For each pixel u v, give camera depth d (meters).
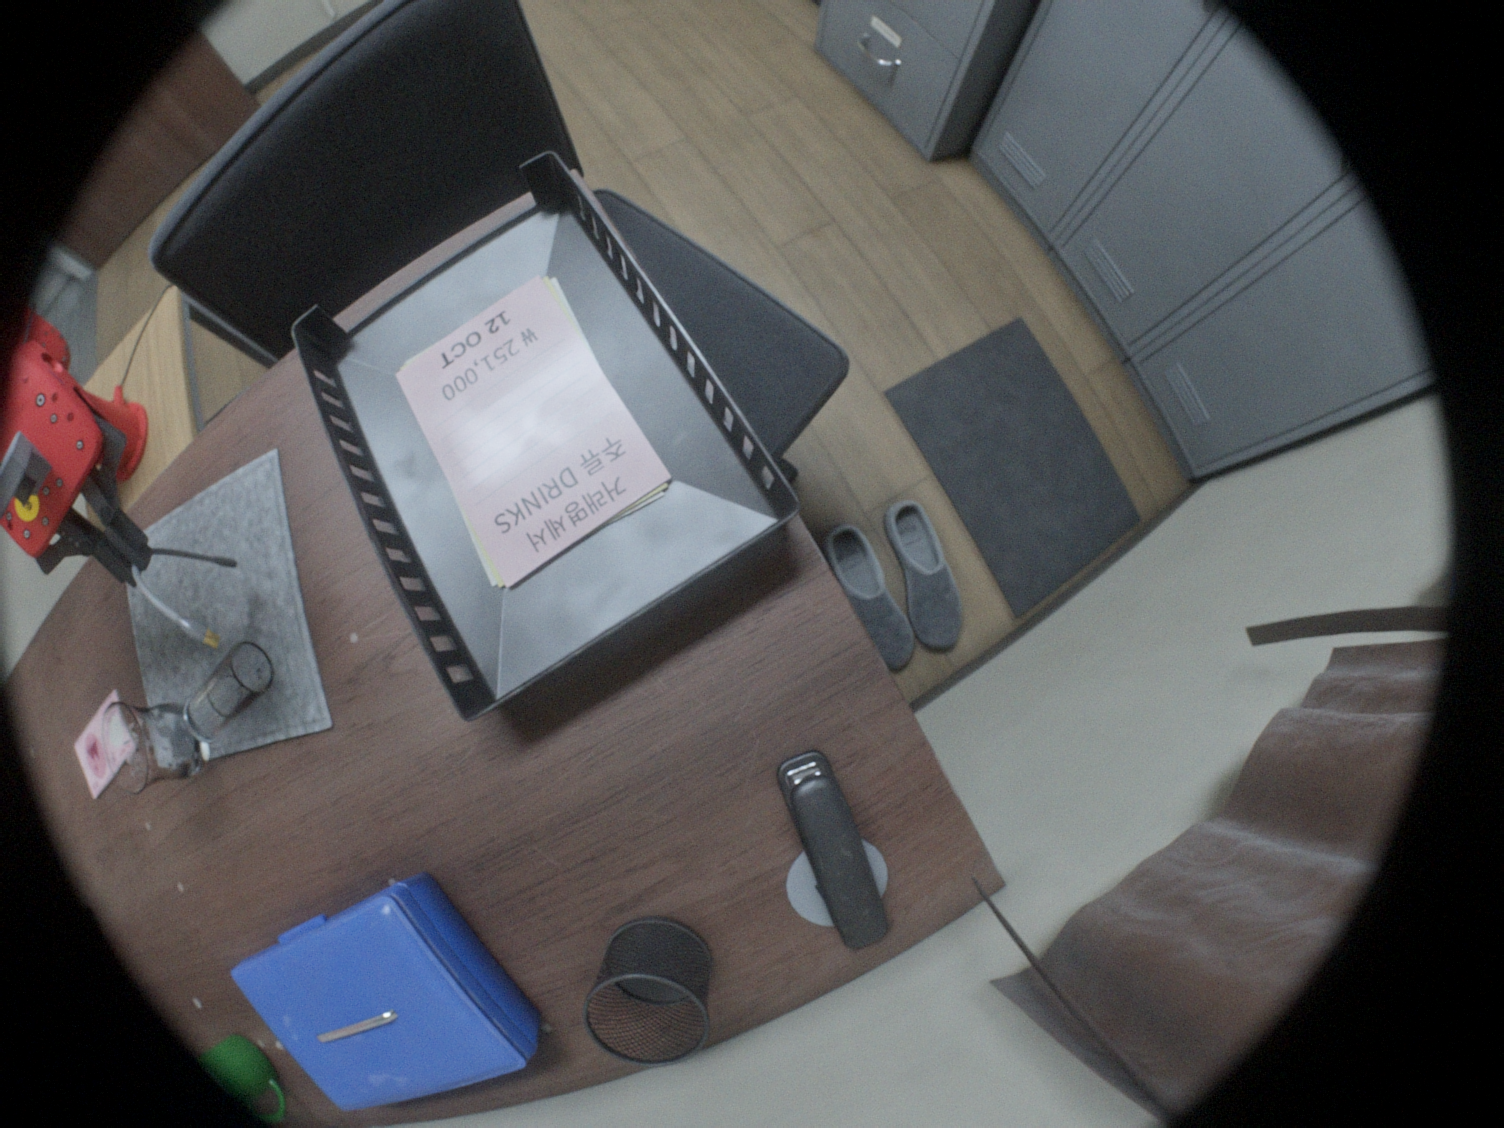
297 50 1.364
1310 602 0.453
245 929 0.431
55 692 0.455
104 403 0.604
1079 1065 0.217
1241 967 0.151
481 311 0.496
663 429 0.483
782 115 1.336
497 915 0.441
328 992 0.351
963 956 0.389
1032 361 1.253
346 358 0.492
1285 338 0.755
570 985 0.434
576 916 0.442
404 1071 0.343
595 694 0.464
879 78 1.246
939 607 1.137
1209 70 0.571
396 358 0.492
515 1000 0.409
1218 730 0.421
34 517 0.213
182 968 0.418
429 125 0.516
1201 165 0.725
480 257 0.502
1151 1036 0.174
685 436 0.482
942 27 0.948
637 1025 0.387
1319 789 0.209
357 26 0.364
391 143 0.493
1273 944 0.148
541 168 0.462
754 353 0.768
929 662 1.185
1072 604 1.094
